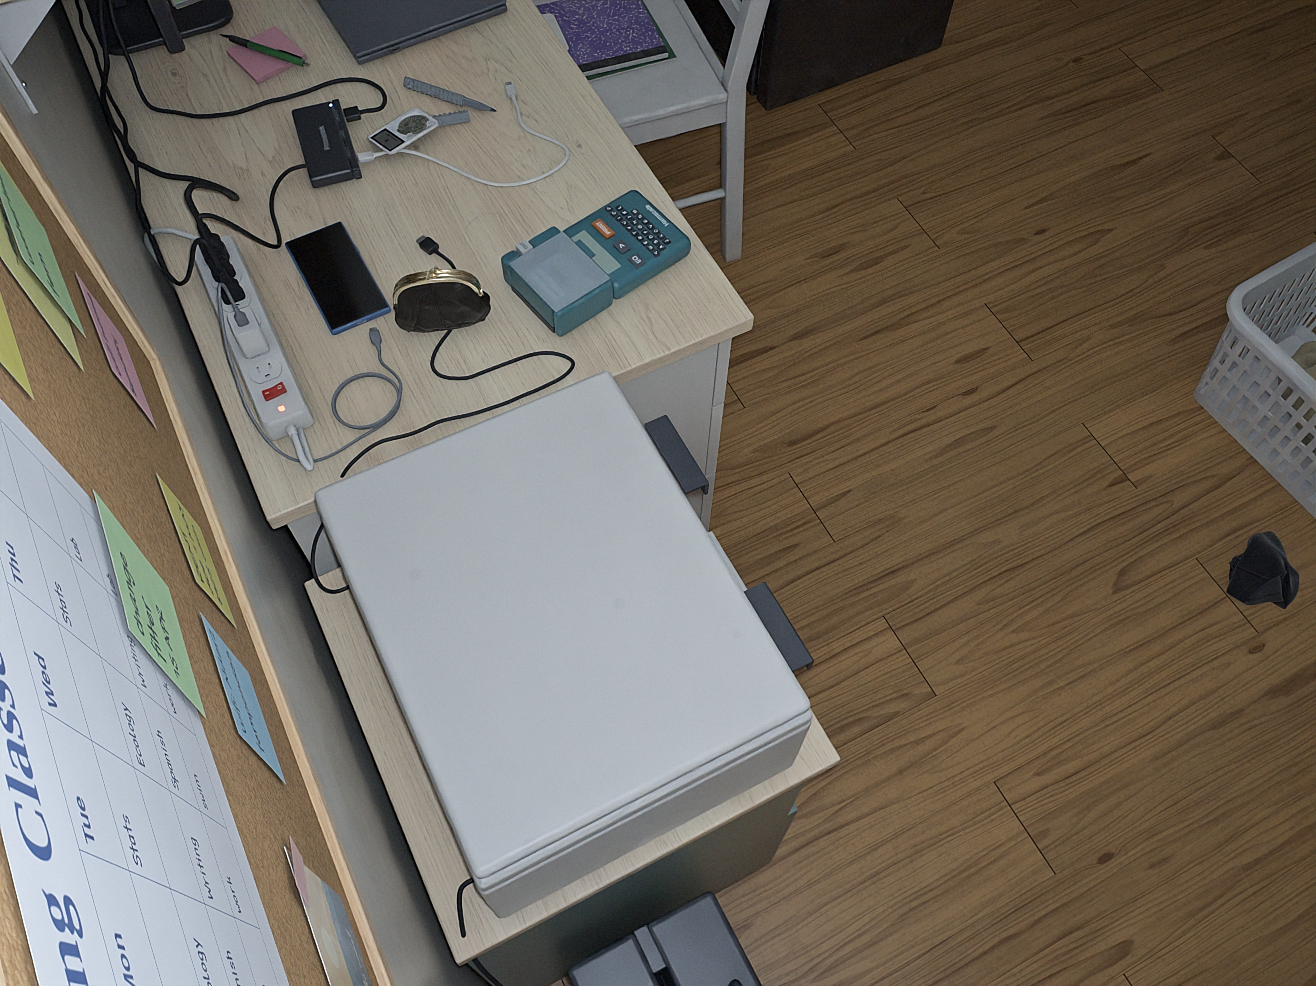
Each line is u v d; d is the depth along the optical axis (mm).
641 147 2451
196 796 417
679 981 1250
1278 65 2603
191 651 532
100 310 705
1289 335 2207
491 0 1524
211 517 778
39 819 269
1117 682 1861
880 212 2366
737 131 1987
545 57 1500
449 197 1375
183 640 503
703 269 1323
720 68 1952
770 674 1000
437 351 1258
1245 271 2298
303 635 1182
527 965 1330
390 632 1016
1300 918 1682
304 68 1484
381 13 1509
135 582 461
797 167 2427
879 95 2539
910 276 2282
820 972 1638
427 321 1244
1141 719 1831
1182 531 2001
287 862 536
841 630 1901
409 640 1012
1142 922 1677
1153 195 2399
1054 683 1859
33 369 470
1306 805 1765
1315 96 2554
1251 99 2547
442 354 1259
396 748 1165
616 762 960
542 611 1028
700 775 980
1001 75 2576
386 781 1148
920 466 2061
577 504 1083
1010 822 1747
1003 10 2687
